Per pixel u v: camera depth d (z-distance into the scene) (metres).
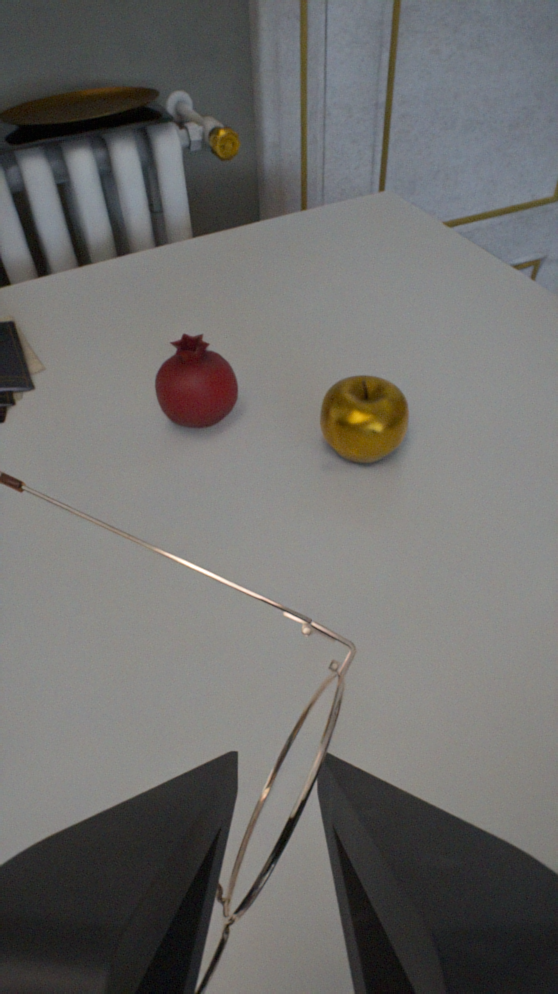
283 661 0.385
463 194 1.266
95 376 0.584
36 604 0.417
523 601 0.409
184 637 0.398
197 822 0.095
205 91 0.932
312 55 0.950
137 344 0.617
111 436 0.527
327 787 0.122
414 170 1.181
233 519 0.463
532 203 1.354
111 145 0.751
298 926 0.292
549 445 0.507
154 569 0.434
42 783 0.339
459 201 1.277
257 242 0.756
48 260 0.810
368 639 0.394
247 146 1.015
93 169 0.752
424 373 0.574
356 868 0.096
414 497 0.472
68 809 0.330
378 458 0.483
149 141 0.797
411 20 0.995
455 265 0.707
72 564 0.439
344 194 1.150
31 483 0.493
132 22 0.834
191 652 0.391
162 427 0.533
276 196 1.056
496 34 1.065
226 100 0.953
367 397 0.473
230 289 0.683
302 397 0.555
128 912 0.065
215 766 0.121
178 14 0.850
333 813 0.116
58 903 0.066
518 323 0.626
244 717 0.362
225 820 0.121
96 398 0.562
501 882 0.072
